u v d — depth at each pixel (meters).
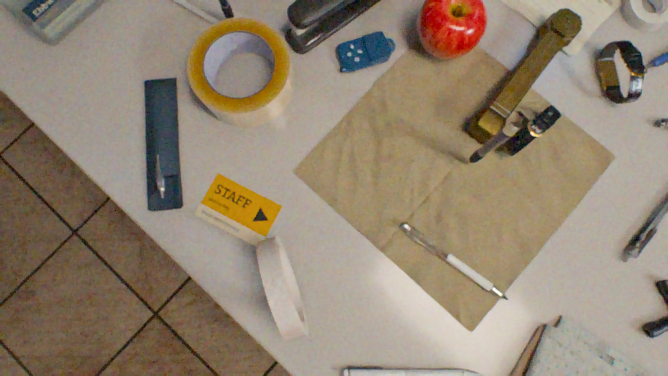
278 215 0.499
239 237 0.493
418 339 0.474
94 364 1.181
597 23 0.543
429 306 0.480
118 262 1.233
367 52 0.524
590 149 0.513
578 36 0.539
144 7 0.547
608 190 0.506
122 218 1.256
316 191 0.503
